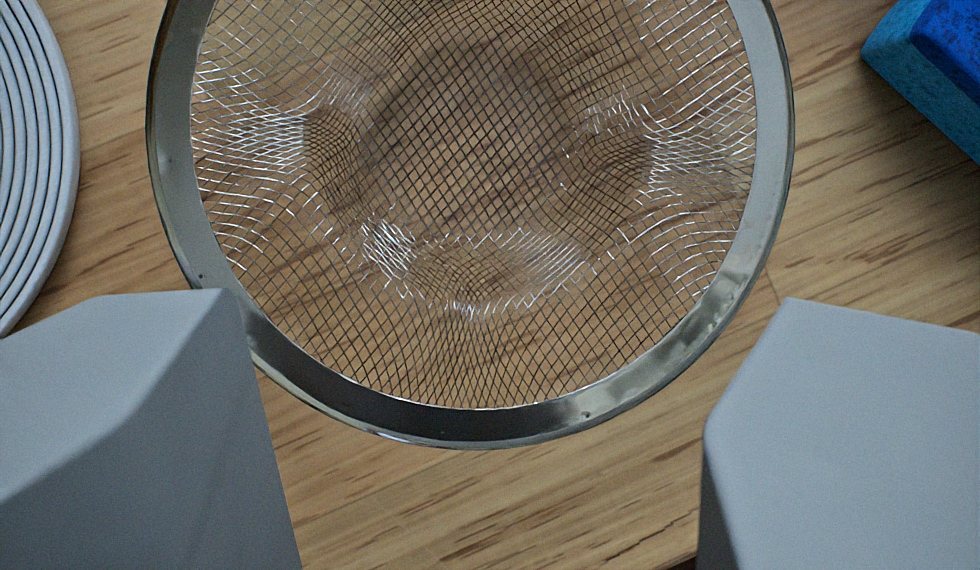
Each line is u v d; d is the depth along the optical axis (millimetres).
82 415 65
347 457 204
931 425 60
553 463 209
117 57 195
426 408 178
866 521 51
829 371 67
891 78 208
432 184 203
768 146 183
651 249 209
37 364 73
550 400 181
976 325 219
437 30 202
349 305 202
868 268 215
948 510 52
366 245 183
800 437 58
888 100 214
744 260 184
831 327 74
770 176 184
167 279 198
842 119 213
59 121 188
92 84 194
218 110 197
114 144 195
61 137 189
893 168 214
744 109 210
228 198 198
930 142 215
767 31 182
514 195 205
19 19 186
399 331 204
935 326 75
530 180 205
